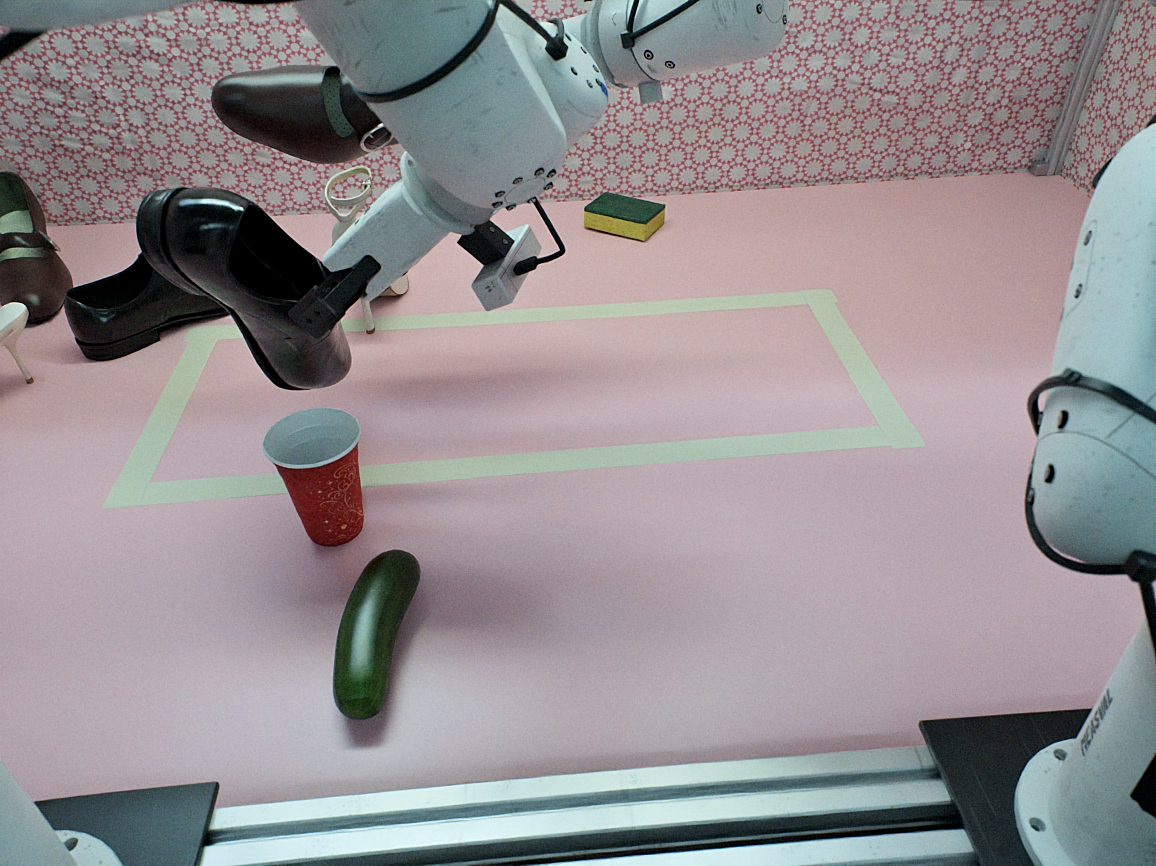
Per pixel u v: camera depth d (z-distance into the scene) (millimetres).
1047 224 1266
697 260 1213
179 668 698
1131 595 732
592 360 1025
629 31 683
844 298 1120
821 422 922
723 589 745
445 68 421
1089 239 396
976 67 1304
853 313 1091
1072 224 1263
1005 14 1263
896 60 1288
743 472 862
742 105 1309
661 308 1114
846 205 1336
